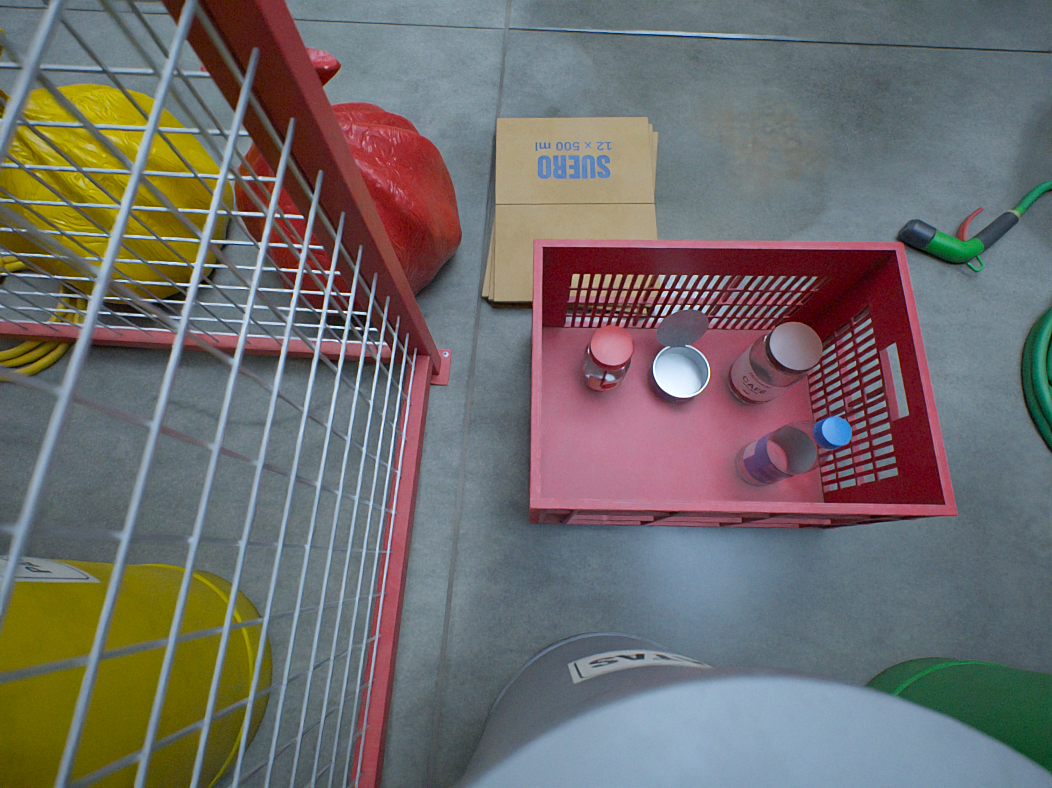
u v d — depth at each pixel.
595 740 0.225
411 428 0.737
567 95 1.003
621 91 1.004
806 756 0.219
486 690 0.728
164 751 0.498
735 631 0.745
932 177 0.943
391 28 1.053
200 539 0.284
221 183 0.283
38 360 0.869
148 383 0.856
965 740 0.224
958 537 0.775
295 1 1.077
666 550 0.776
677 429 0.807
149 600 0.557
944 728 0.225
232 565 0.777
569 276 0.702
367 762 0.627
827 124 0.977
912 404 0.598
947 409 0.827
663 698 0.230
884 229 0.916
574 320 0.830
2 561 0.459
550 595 0.761
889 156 0.956
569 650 0.591
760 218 0.925
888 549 0.772
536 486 0.558
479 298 0.896
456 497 0.803
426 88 1.011
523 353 0.862
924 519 0.783
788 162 0.956
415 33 1.048
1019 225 0.914
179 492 0.808
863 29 1.037
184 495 0.806
